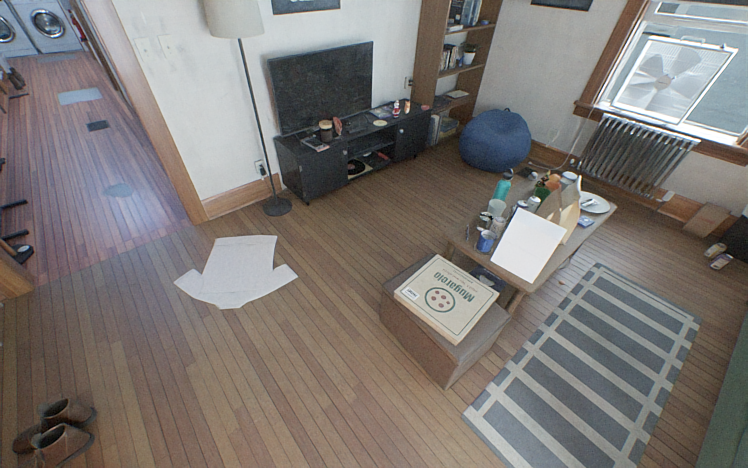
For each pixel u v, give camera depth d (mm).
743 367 1437
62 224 2422
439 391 1544
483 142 2883
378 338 1749
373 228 2437
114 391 1523
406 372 1611
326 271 2107
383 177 2983
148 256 2186
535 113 3088
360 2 2320
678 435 1417
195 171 2222
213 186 2373
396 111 2679
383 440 1387
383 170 3077
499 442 1382
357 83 2461
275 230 2404
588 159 2792
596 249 2298
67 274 2057
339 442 1379
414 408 1485
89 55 6087
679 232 2451
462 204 2683
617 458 1345
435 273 1559
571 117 2862
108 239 2306
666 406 1507
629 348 1720
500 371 1618
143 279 2035
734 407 1292
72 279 2027
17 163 3080
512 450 1361
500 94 3275
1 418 1431
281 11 1994
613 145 2708
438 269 1579
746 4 1891
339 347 1707
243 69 2056
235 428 1413
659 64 2273
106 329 1768
